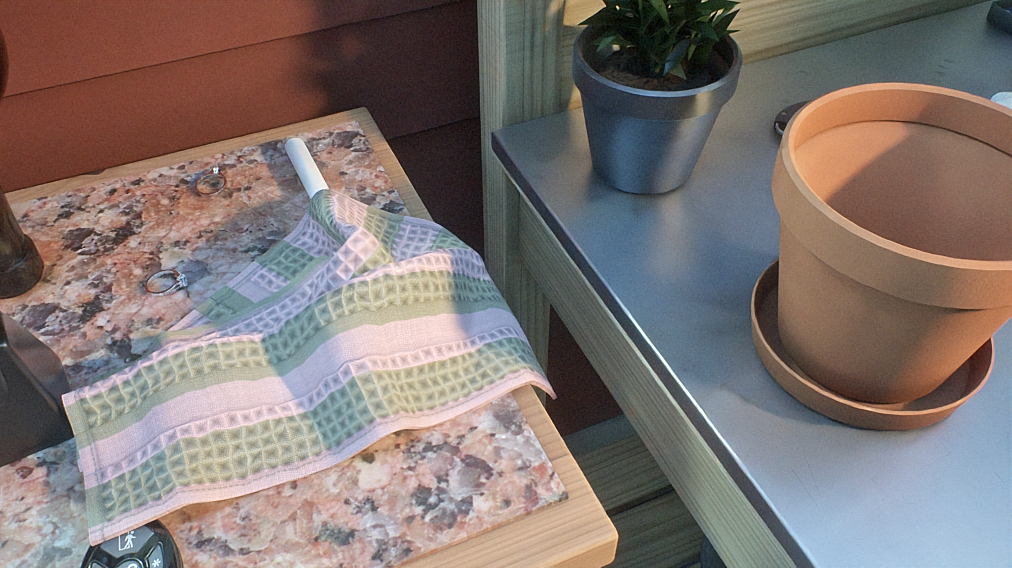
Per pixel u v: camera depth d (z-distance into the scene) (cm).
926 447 41.7
